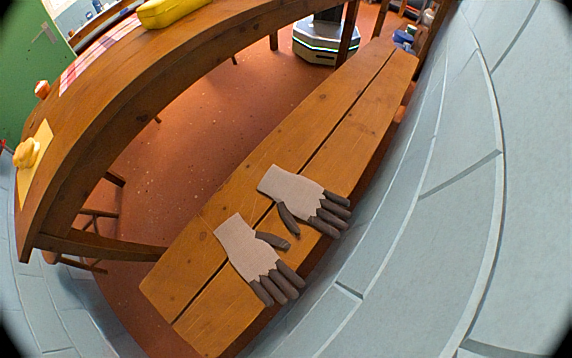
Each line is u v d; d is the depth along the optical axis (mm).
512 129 108
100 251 356
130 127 318
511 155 102
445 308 95
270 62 1372
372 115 576
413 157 456
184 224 867
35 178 162
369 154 516
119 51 308
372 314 186
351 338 178
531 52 68
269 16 439
